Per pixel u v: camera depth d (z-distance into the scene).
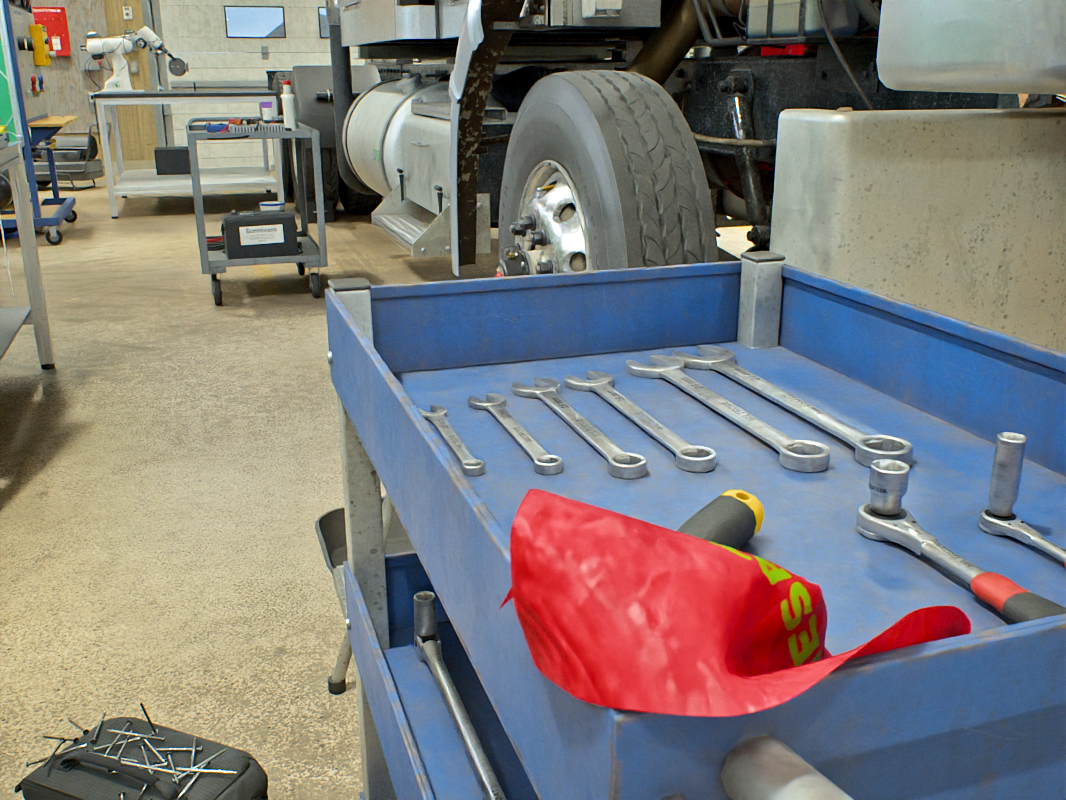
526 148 2.791
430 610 0.988
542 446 0.778
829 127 1.359
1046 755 0.382
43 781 1.284
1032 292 1.498
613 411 0.856
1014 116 1.403
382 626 1.006
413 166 4.214
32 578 2.255
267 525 2.511
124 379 3.701
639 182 2.282
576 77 2.500
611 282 1.011
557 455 0.760
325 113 7.085
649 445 0.779
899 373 0.877
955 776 0.369
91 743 1.347
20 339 4.257
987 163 1.414
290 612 2.109
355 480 0.951
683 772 0.327
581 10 2.950
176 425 3.220
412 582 1.039
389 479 0.683
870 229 1.403
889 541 0.618
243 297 5.022
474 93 3.245
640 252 2.263
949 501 0.676
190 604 2.142
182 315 4.660
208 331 4.373
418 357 0.970
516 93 4.713
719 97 3.127
